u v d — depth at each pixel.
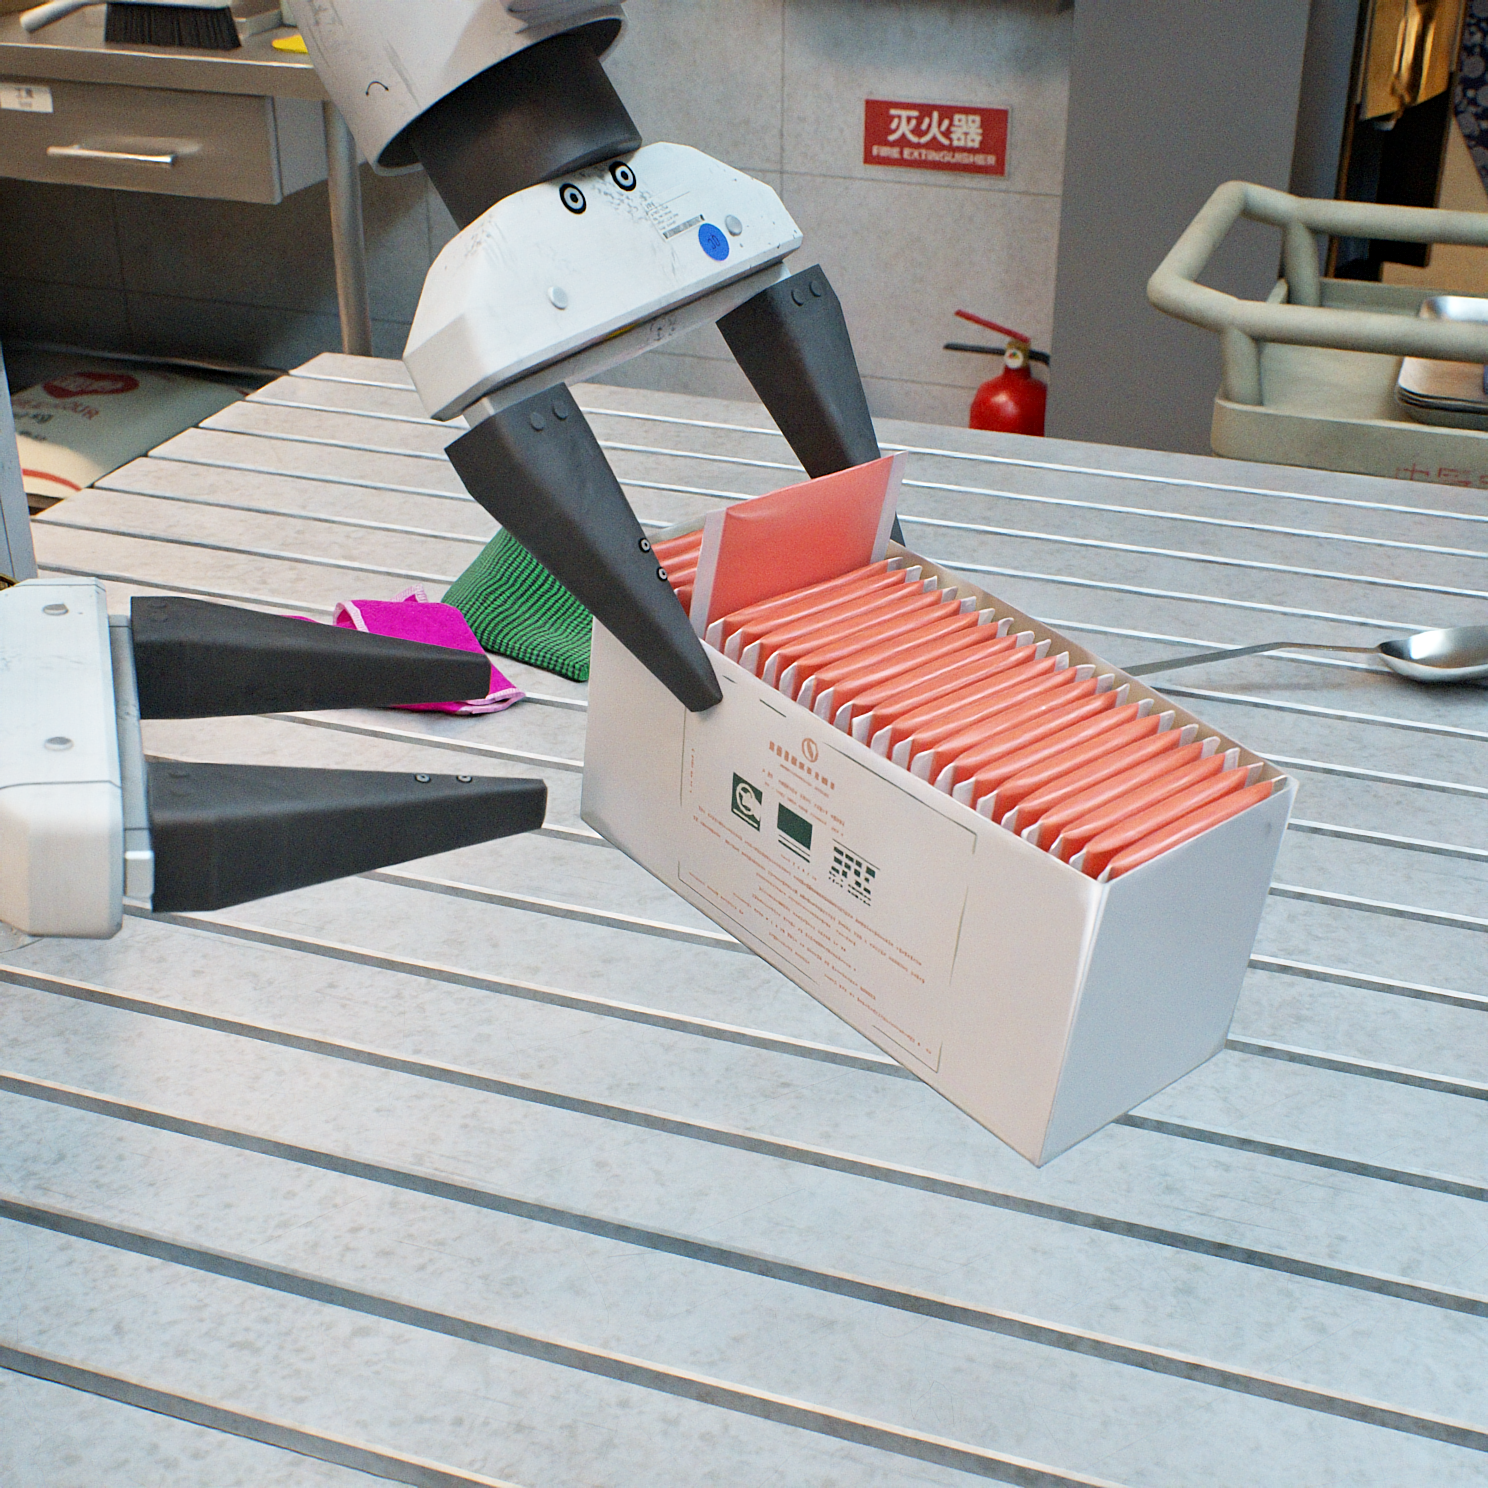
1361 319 1.712
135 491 1.346
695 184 0.561
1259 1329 0.688
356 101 0.526
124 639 0.521
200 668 0.516
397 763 1.025
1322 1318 0.693
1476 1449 0.655
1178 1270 0.713
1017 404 3.099
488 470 0.505
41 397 3.370
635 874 0.936
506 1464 0.636
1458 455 1.714
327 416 1.469
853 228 3.228
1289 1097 0.796
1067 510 1.320
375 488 1.357
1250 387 1.762
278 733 1.052
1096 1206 0.741
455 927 0.897
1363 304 2.097
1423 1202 0.744
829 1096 0.796
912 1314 0.693
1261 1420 0.653
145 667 0.512
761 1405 0.664
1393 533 1.289
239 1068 0.809
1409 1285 0.709
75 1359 0.674
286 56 2.674
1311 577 1.229
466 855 0.949
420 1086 0.800
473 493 0.512
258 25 2.814
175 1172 0.755
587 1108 0.797
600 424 1.457
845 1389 0.664
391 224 3.492
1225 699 1.096
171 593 1.202
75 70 2.732
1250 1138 0.777
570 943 0.887
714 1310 0.695
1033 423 3.104
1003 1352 0.678
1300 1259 0.719
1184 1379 0.668
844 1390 0.664
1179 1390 0.664
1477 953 0.883
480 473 0.507
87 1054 0.817
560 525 0.508
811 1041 0.826
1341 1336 0.685
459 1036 0.828
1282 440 1.757
